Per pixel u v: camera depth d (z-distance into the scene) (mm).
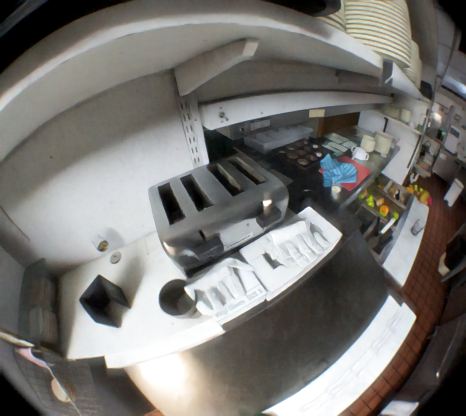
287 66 423
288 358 384
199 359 366
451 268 692
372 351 342
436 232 1329
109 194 396
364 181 746
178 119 386
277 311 460
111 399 230
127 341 269
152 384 290
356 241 595
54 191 295
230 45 118
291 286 477
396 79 140
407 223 818
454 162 1465
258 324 437
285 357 386
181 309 314
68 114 234
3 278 161
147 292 376
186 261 309
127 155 369
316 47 118
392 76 130
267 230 414
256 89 419
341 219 641
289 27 71
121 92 279
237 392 313
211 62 160
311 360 378
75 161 299
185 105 361
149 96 317
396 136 1048
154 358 299
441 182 2062
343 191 711
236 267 345
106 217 425
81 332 259
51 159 256
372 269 547
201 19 53
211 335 344
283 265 331
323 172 821
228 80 369
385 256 708
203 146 451
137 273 420
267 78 411
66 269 420
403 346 586
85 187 346
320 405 234
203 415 245
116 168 371
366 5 85
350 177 748
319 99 498
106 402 194
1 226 194
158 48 87
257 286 308
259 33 83
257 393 313
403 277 571
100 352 229
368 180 750
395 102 899
